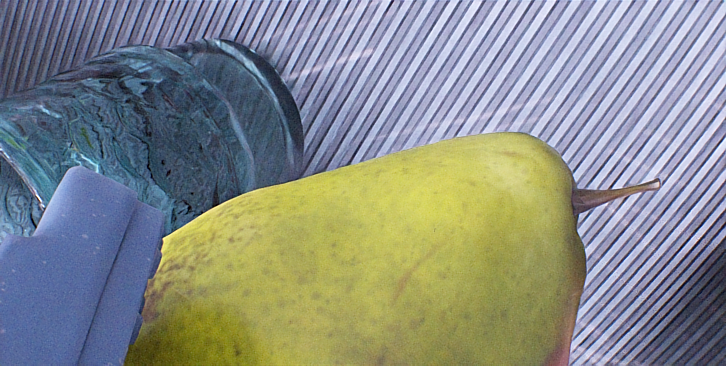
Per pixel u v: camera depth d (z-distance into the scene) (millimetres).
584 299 230
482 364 84
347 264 86
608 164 212
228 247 90
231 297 85
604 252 222
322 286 85
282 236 89
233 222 93
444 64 224
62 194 63
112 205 63
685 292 214
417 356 80
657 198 208
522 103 218
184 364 82
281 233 89
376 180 94
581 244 96
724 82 188
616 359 232
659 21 191
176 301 87
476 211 87
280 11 242
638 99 201
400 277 84
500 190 89
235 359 81
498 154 94
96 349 52
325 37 238
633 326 225
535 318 88
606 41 200
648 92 199
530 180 92
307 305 83
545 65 210
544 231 89
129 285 58
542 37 208
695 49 189
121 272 59
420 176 92
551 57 209
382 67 233
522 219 88
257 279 86
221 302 84
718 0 181
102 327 53
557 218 91
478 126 226
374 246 87
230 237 91
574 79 208
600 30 200
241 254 88
